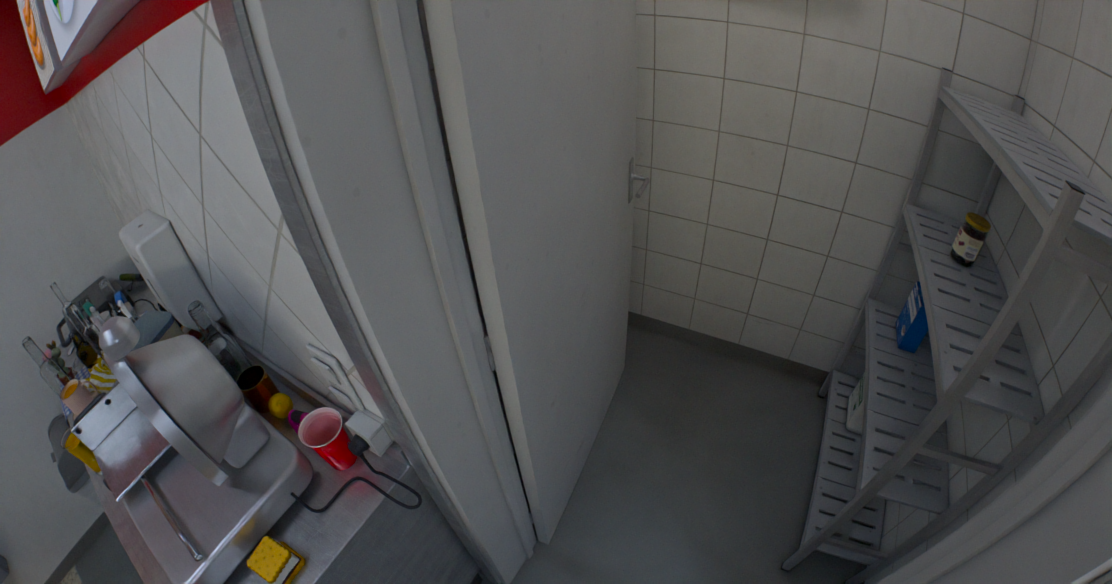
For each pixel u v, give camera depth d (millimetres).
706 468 1707
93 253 1343
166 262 868
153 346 625
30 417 1143
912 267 1372
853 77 1125
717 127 1490
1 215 920
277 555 668
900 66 1014
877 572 1084
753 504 1559
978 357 574
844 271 1550
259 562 655
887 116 1134
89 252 1324
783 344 1916
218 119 453
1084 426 289
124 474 691
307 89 380
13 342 1052
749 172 1533
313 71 378
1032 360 673
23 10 591
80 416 718
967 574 426
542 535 1477
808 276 1653
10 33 704
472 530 1041
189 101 468
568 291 1071
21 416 1100
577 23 773
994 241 969
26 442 1121
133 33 446
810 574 1306
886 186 1271
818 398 1883
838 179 1361
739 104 1394
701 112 1485
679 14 1292
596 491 1687
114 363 533
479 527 1049
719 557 1424
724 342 2089
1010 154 540
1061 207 370
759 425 1825
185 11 355
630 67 1171
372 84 447
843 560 1315
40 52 642
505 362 855
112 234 1405
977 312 809
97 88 685
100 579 1284
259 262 652
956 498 835
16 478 1061
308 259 512
